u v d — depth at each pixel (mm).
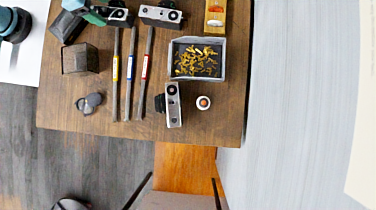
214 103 646
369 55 166
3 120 1569
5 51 863
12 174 1582
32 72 860
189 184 1527
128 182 1542
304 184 275
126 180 1542
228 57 640
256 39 611
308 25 293
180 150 1521
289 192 318
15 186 1584
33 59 858
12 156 1576
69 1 467
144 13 571
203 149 1515
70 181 1560
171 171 1528
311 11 282
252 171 547
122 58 652
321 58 257
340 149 206
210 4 613
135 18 646
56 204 1475
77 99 661
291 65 355
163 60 648
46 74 663
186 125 651
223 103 645
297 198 288
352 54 193
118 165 1541
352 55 193
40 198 1577
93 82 657
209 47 625
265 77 506
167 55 647
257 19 607
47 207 1577
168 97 579
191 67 632
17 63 862
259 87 554
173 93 579
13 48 860
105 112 659
